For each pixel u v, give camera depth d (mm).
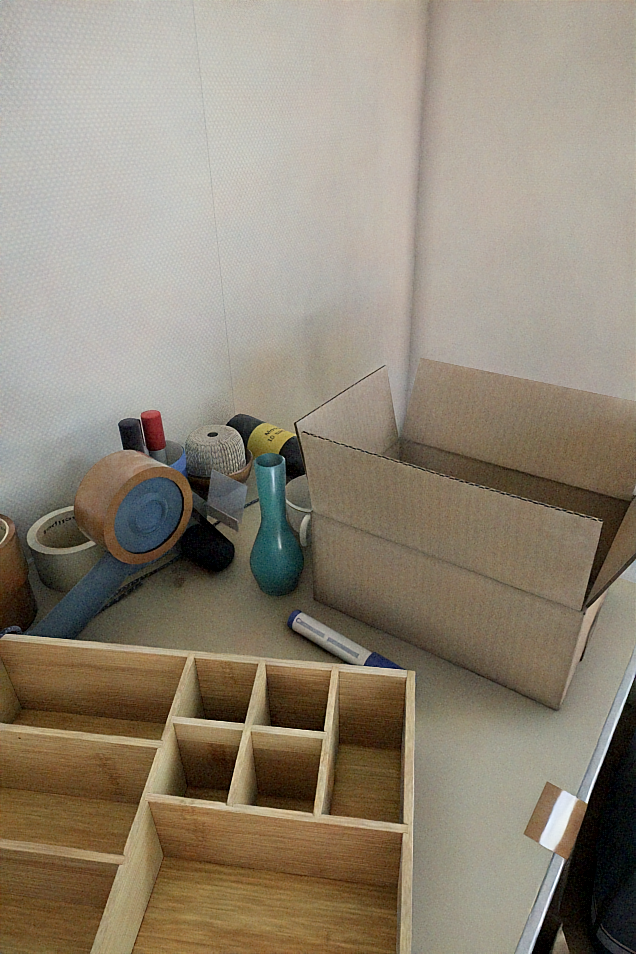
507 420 634
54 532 696
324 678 450
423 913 390
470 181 1140
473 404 651
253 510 779
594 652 569
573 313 1133
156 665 468
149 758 415
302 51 849
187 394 865
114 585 581
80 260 675
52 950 371
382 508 516
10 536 574
